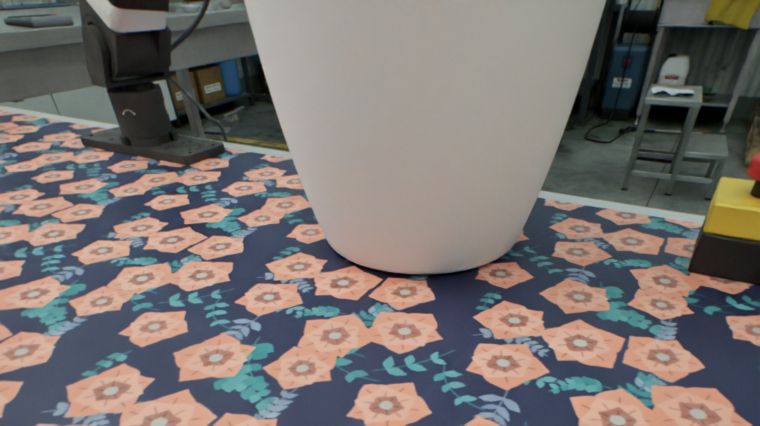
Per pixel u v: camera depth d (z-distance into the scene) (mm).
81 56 1342
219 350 331
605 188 2886
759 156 369
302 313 365
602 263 420
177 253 441
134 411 288
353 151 327
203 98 4131
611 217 494
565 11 285
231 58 1744
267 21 303
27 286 399
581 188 2888
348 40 279
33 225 490
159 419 282
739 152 3379
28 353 331
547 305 370
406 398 294
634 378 306
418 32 270
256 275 409
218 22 1617
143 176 598
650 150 3451
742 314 359
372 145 319
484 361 320
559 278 401
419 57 278
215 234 471
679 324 350
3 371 317
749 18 3266
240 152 669
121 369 317
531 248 443
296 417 283
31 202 536
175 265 424
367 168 332
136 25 559
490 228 377
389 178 334
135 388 303
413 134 309
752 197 378
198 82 4062
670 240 453
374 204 353
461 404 290
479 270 412
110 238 466
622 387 300
